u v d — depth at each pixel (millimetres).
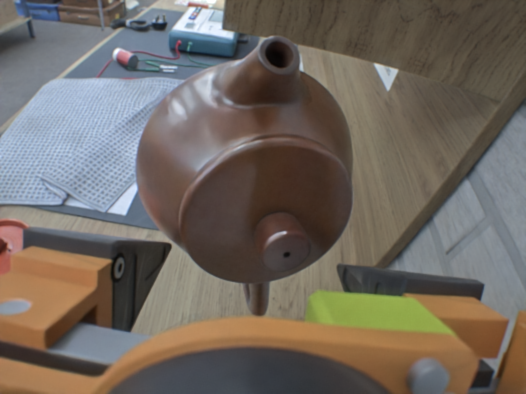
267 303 151
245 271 124
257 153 95
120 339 53
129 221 426
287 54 91
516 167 215
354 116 570
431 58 192
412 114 351
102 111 576
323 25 184
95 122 551
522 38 174
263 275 129
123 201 446
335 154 107
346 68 671
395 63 198
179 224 104
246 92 97
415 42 186
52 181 426
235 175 97
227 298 382
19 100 1951
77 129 530
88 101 588
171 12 1056
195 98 105
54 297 55
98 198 437
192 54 824
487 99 226
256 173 99
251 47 929
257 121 100
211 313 365
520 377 58
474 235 255
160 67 716
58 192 418
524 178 206
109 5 3028
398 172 368
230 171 96
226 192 100
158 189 111
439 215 307
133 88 652
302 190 108
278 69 86
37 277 62
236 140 98
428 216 313
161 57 780
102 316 67
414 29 180
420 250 335
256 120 100
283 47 90
